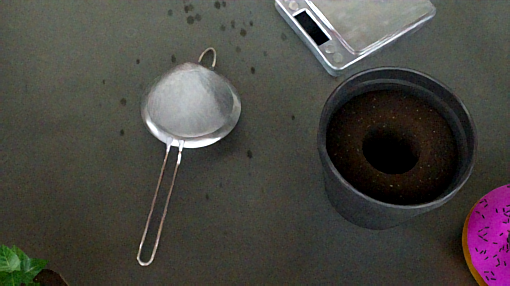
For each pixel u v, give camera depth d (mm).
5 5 629
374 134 511
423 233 533
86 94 587
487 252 492
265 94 589
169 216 537
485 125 578
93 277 514
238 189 548
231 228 533
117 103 583
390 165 525
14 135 568
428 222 537
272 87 592
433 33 621
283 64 603
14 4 630
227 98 552
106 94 587
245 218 537
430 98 497
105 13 626
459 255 525
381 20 603
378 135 515
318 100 587
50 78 594
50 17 624
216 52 608
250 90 591
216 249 525
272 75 598
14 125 572
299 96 589
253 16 627
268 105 584
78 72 597
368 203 446
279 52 609
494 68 604
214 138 544
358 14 606
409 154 511
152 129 546
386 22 602
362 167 473
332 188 494
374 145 530
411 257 524
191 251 524
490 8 635
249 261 521
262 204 542
